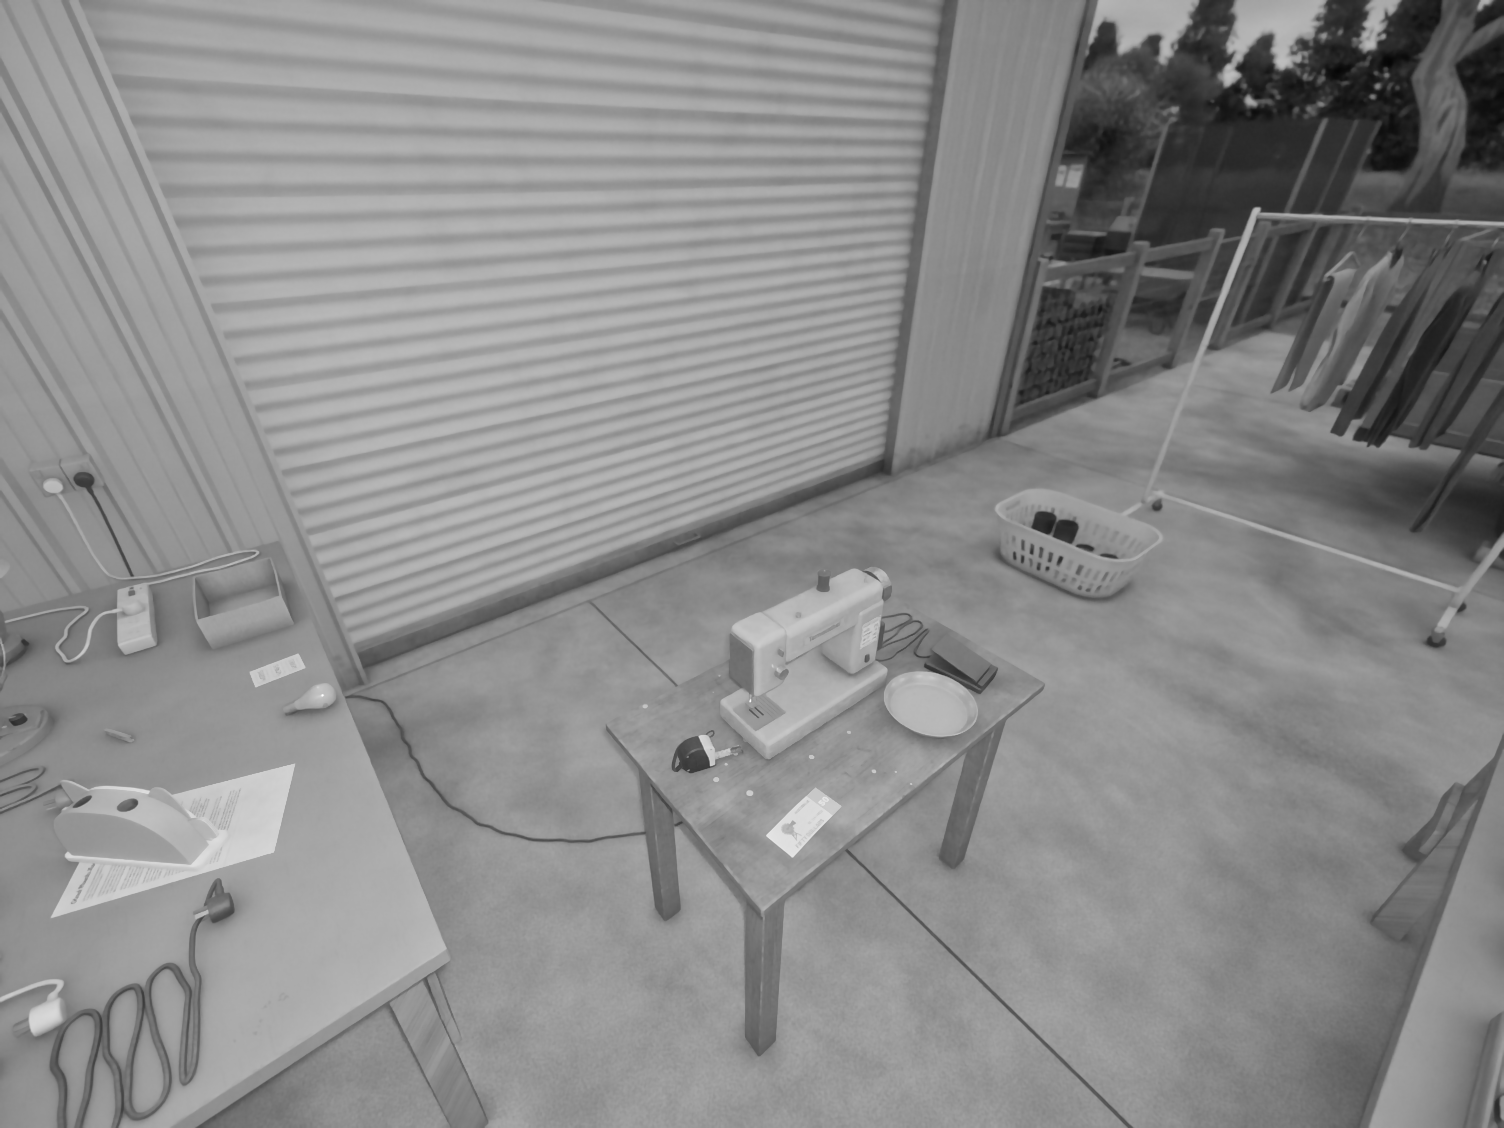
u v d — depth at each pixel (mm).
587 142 2395
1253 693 2591
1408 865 1978
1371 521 3806
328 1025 925
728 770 1346
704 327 3027
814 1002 1639
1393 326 2615
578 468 2929
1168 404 5571
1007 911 1839
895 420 4139
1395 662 2757
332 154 1959
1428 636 2907
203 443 1981
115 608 1748
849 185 3225
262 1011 938
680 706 1501
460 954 1734
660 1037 1574
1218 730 2423
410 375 2338
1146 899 1874
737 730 1413
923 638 1718
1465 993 973
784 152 2910
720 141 2708
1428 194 18749
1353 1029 1610
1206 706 2527
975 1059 1542
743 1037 1575
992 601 3109
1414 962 1745
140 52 1668
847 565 3374
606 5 2251
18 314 1640
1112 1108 1473
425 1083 1499
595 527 3114
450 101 2084
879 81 3067
